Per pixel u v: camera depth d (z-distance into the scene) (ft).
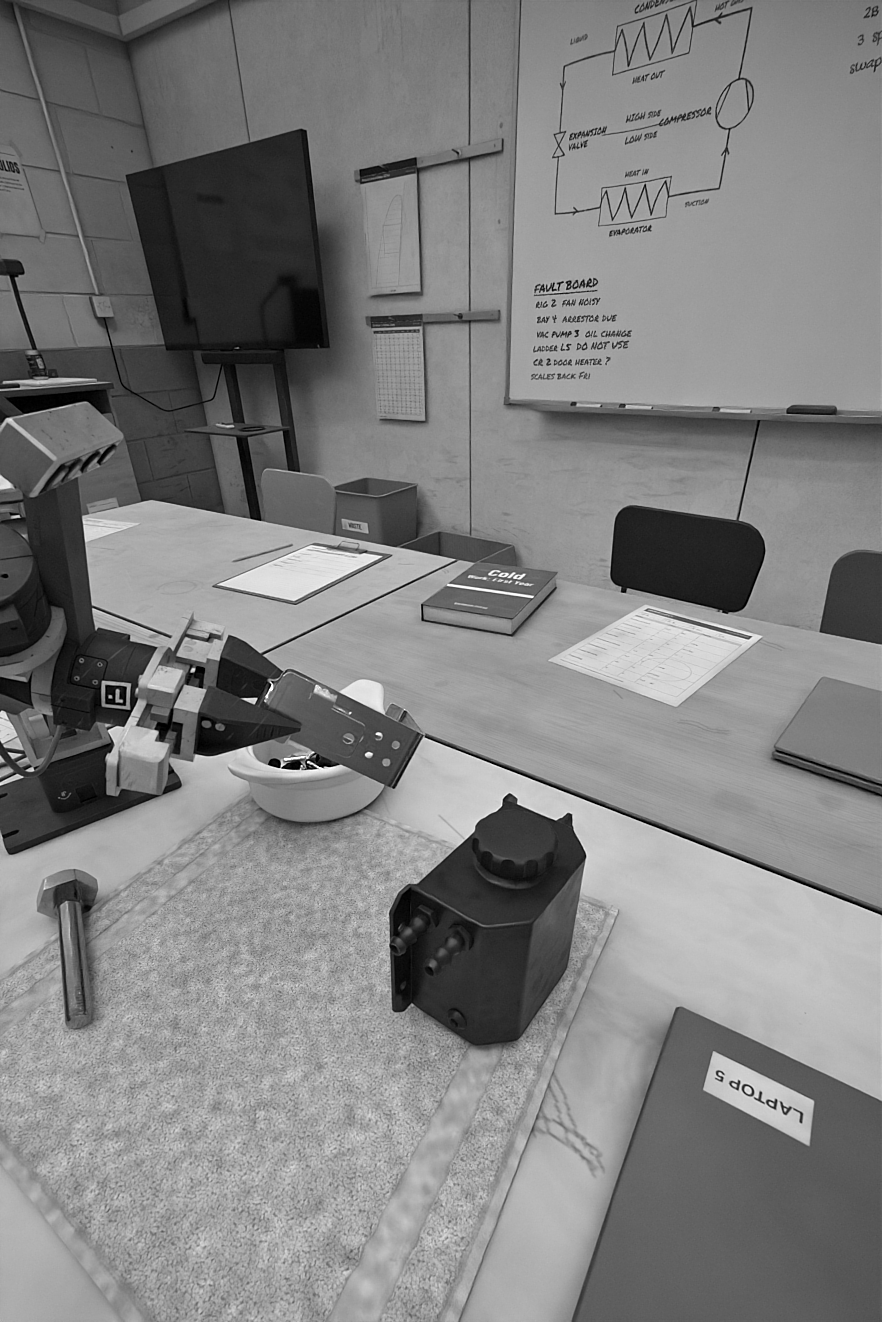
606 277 7.401
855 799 2.220
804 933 1.749
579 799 2.272
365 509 9.716
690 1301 1.059
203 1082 1.443
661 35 6.280
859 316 6.263
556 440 8.655
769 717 2.687
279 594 4.087
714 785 2.312
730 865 1.974
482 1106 1.379
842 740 2.403
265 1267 1.159
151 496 12.315
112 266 10.671
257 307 9.784
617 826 2.145
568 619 3.630
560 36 6.741
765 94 6.022
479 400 9.071
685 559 4.927
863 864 1.959
